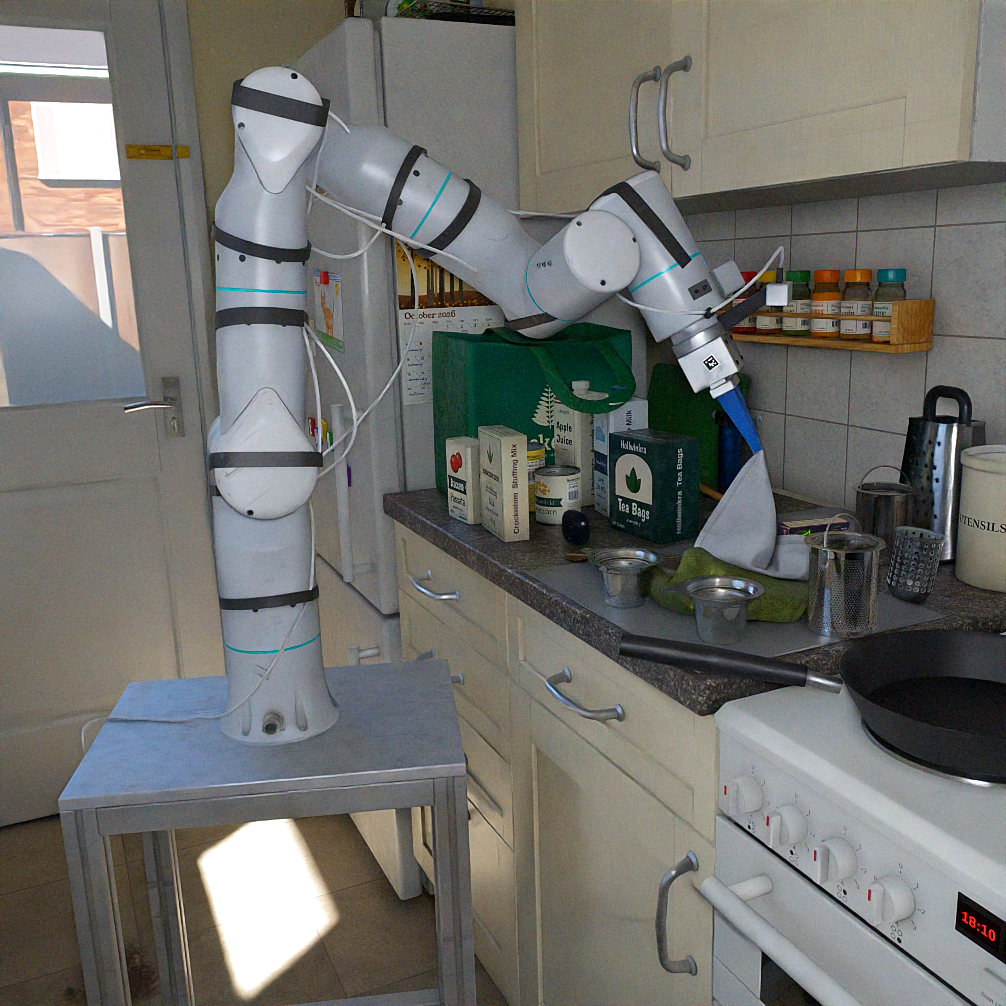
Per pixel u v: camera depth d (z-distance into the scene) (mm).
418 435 1885
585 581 1296
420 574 1715
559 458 1729
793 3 1175
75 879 1189
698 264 1213
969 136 990
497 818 1579
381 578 1914
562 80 1682
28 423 2321
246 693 1289
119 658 2515
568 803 1351
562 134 1704
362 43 1705
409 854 2053
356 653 1954
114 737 1318
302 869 2265
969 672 984
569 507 1583
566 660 1303
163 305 2396
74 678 2478
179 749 1279
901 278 1420
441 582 1705
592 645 1172
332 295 1966
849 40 1105
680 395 1946
